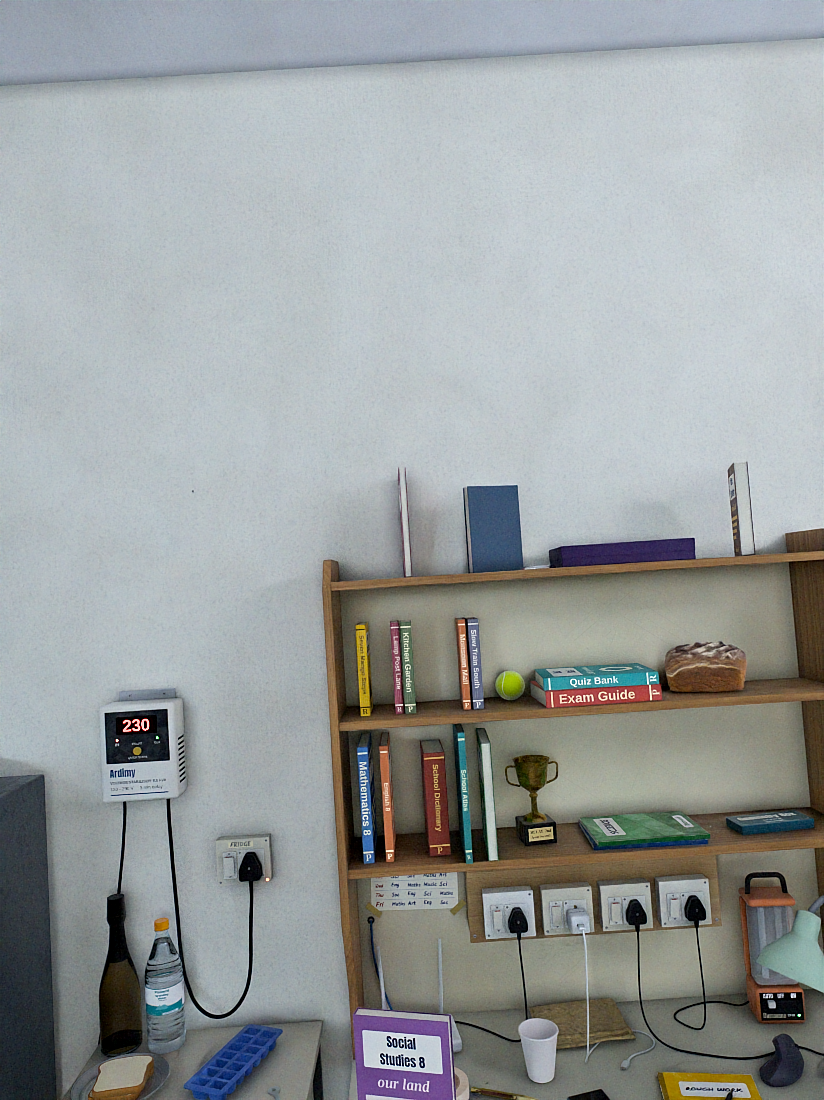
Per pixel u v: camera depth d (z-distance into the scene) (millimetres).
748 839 1662
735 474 1700
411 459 1913
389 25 1834
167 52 1877
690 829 1694
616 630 1876
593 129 1960
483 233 1944
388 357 1926
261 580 1895
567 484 1912
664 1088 1500
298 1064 1665
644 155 1957
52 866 1857
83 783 1867
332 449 1914
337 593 1808
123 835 1817
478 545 1779
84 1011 1839
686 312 1936
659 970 1834
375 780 1854
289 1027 1809
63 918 1850
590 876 1728
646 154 1957
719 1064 1576
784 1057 1515
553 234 1945
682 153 1958
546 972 1832
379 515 1905
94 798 1866
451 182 1951
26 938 1678
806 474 1916
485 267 1940
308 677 1884
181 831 1863
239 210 1944
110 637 1886
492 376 1925
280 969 1847
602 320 1934
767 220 1950
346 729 1644
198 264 1936
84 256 1936
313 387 1921
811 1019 1710
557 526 1906
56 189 1945
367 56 1936
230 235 1941
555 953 1834
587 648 1873
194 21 1781
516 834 1790
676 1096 1475
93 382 1919
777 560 1668
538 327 1932
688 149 1959
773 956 1410
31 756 1870
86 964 1845
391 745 1858
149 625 1888
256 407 1918
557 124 1960
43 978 1740
